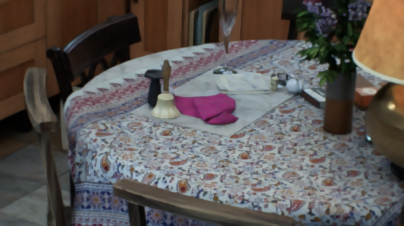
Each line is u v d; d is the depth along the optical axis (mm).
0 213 4256
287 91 3390
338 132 3077
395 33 2601
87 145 2954
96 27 3610
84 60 3488
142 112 3179
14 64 4741
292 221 2375
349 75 3001
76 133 3028
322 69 3606
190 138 3016
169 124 3106
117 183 2523
